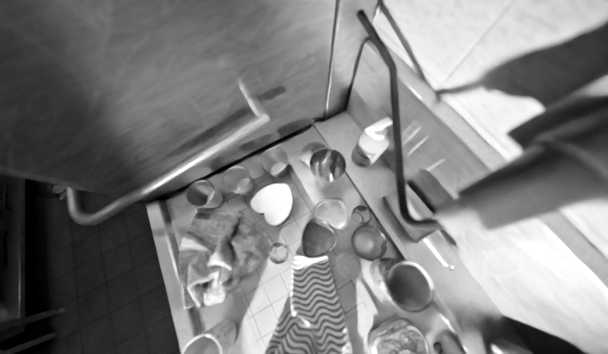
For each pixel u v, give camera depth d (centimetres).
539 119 19.2
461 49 28.6
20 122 25.1
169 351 116.2
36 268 138.5
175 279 46.1
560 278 28.0
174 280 46.1
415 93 35.5
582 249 25.4
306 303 43.4
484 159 30.4
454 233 20.0
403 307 31.9
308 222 47.7
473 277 44.6
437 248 43.8
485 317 42.0
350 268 41.8
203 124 40.1
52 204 154.7
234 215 52.2
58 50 21.3
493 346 39.3
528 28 21.8
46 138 28.2
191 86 32.0
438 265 45.9
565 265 26.6
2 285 118.1
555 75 21.7
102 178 39.5
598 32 18.1
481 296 43.3
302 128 61.3
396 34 37.1
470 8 25.5
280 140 64.4
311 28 33.4
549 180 15.4
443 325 42.0
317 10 31.3
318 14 31.9
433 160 39.0
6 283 118.3
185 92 32.3
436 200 43.8
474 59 27.8
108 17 21.0
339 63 43.5
